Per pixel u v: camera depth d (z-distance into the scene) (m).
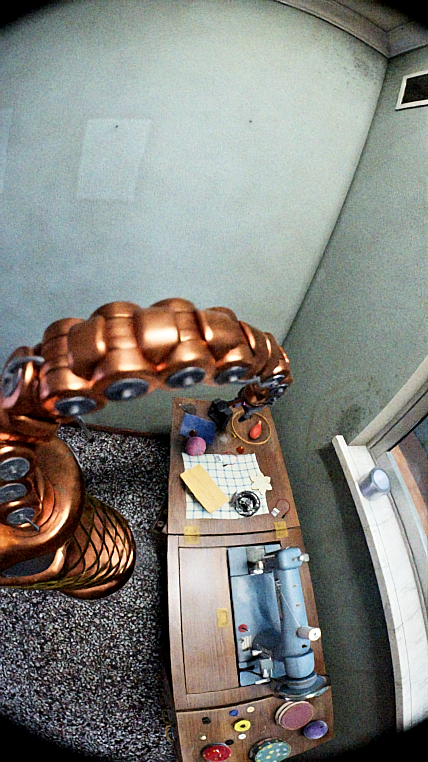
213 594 0.470
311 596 0.485
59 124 0.421
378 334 0.572
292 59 0.307
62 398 0.222
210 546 0.583
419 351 0.432
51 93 0.313
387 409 0.531
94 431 1.553
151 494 1.339
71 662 0.421
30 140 0.426
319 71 0.330
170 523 0.612
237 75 0.379
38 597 0.642
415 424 0.495
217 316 0.293
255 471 0.820
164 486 1.404
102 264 0.839
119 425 1.542
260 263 0.895
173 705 0.193
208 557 0.555
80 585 0.539
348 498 0.574
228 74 0.376
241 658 0.318
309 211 0.746
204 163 0.621
